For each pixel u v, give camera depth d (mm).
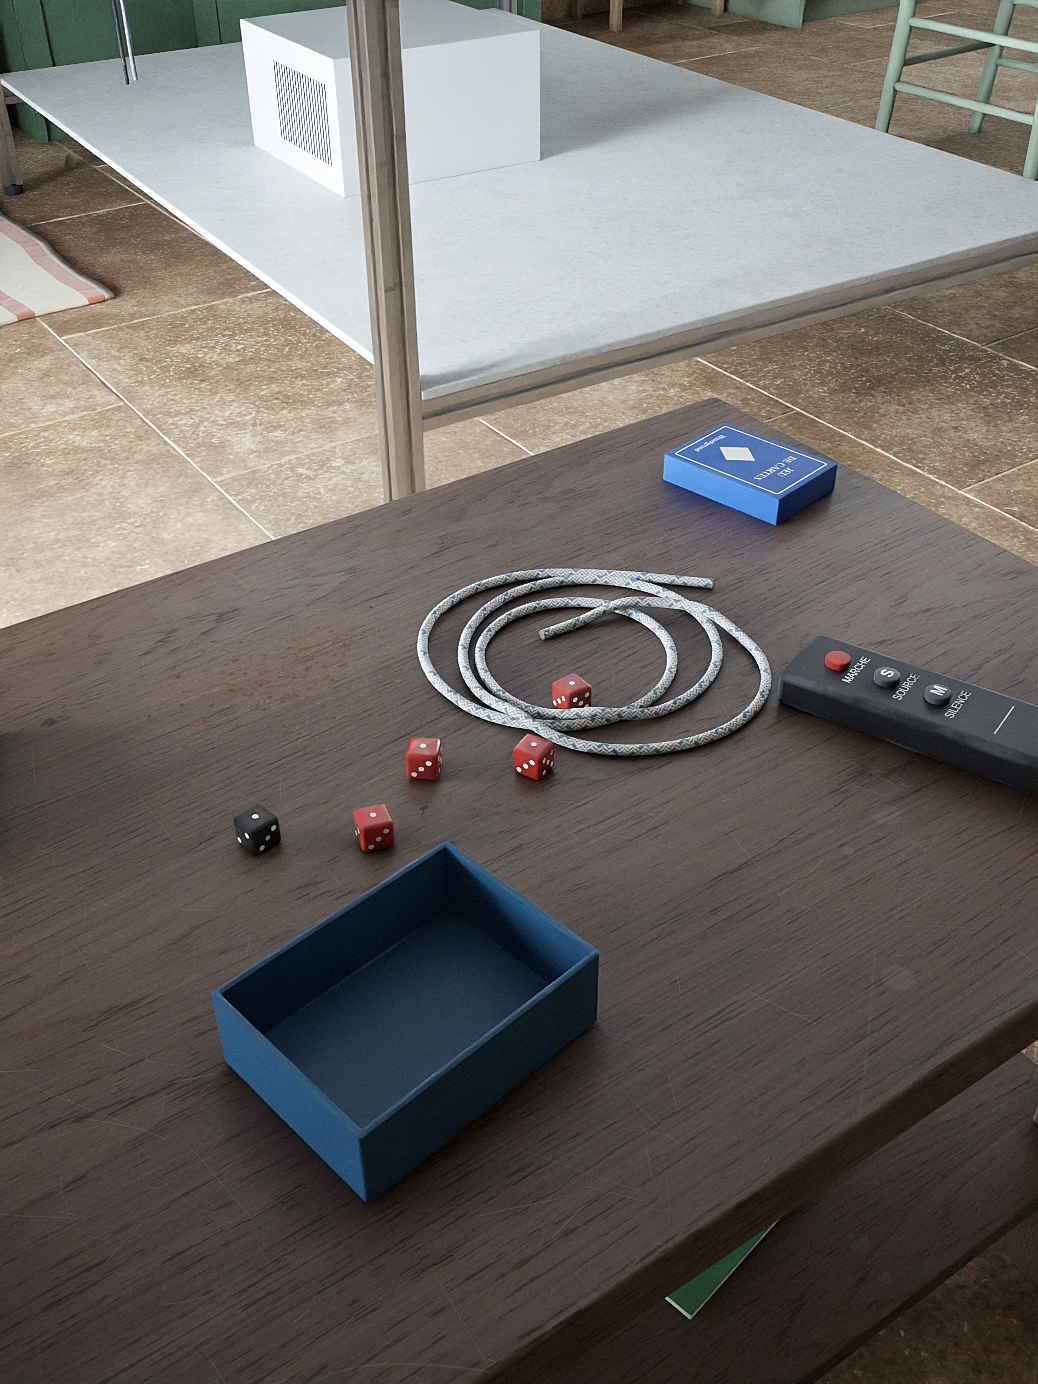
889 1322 798
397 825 651
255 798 668
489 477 929
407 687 739
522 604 803
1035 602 799
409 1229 483
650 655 760
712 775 678
